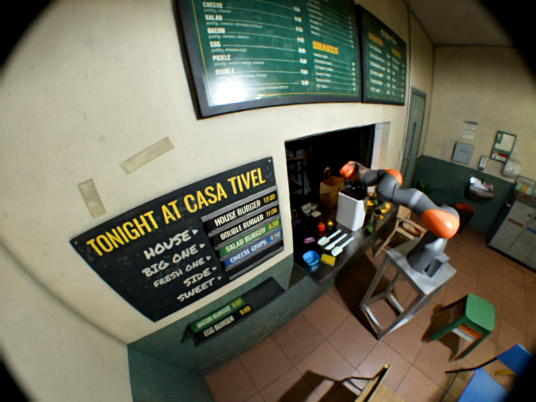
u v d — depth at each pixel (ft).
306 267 3.505
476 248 5.399
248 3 1.124
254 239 2.626
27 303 0.762
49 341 0.804
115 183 1.339
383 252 6.932
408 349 3.495
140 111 1.226
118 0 0.614
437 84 5.479
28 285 0.858
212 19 1.073
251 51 1.427
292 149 13.415
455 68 4.319
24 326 0.619
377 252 6.558
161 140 1.452
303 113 2.265
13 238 0.763
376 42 2.321
